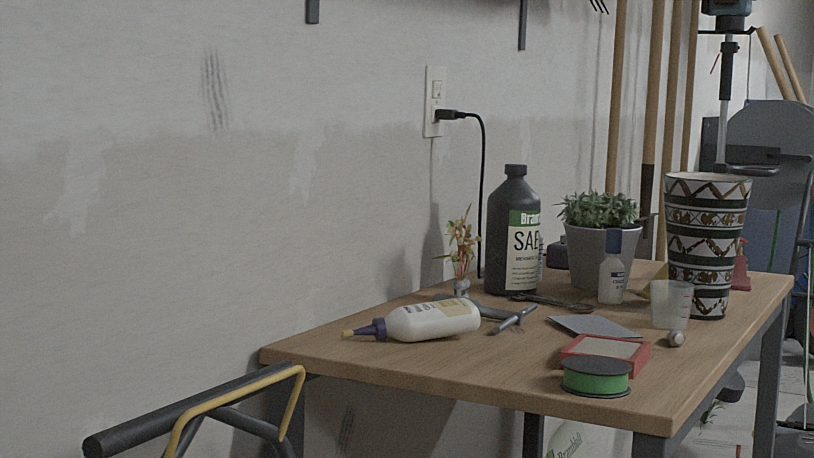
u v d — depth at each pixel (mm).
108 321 1063
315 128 1381
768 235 4448
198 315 1195
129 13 1047
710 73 3355
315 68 1367
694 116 3521
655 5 2714
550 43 2171
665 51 3070
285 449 1112
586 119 2443
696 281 1519
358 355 1266
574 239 1714
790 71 4788
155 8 1081
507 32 1953
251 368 1301
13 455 966
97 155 1026
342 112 1440
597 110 2515
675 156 3320
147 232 1103
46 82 959
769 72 4949
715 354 1333
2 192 925
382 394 1631
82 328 1030
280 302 1346
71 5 977
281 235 1333
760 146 3573
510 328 1436
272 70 1280
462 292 1589
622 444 3054
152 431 943
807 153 3531
